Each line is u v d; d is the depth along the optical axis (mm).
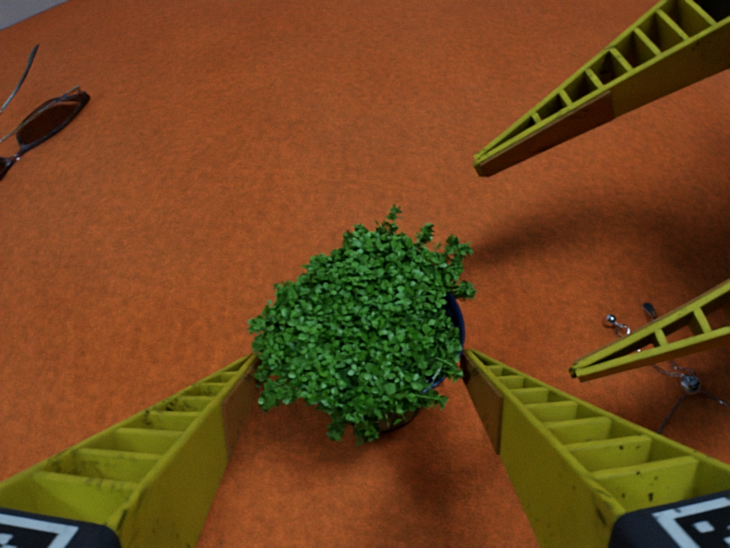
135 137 313
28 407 200
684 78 162
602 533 68
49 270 247
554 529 87
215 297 240
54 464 83
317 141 309
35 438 192
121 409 204
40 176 292
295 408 208
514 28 414
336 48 380
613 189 292
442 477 191
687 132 335
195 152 303
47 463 81
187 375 215
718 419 203
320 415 206
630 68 157
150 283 244
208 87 347
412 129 318
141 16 430
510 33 407
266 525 179
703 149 324
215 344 225
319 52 376
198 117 325
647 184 296
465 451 198
